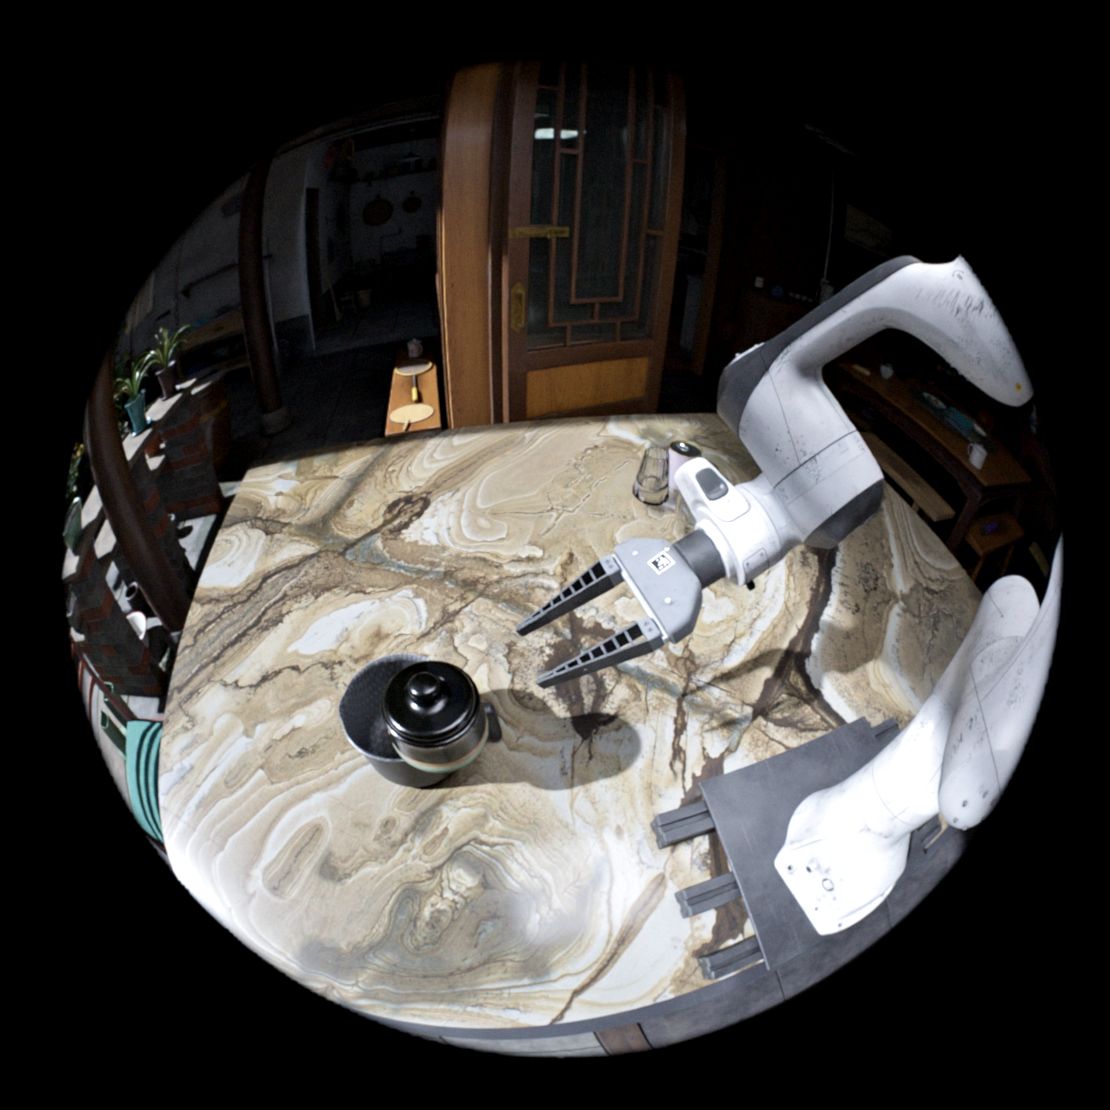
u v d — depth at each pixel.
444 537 0.907
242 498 0.990
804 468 0.337
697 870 0.475
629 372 1.500
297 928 0.358
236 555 0.842
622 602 0.804
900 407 1.815
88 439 0.747
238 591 0.770
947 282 0.167
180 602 1.373
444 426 2.884
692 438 1.250
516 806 0.541
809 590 0.840
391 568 0.839
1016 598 0.237
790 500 0.362
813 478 0.334
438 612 0.770
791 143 2.203
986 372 0.173
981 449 1.404
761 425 0.355
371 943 0.373
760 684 0.685
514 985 0.355
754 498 0.420
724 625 0.773
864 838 0.337
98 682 0.688
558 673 0.428
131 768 0.684
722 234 2.909
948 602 0.821
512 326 1.197
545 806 0.543
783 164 2.429
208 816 0.444
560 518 0.963
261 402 2.688
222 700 0.597
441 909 0.427
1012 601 0.239
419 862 0.471
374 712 0.596
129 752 0.721
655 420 1.315
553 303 1.210
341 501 0.984
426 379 2.323
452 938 0.399
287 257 3.419
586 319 1.298
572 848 0.501
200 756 0.514
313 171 3.242
